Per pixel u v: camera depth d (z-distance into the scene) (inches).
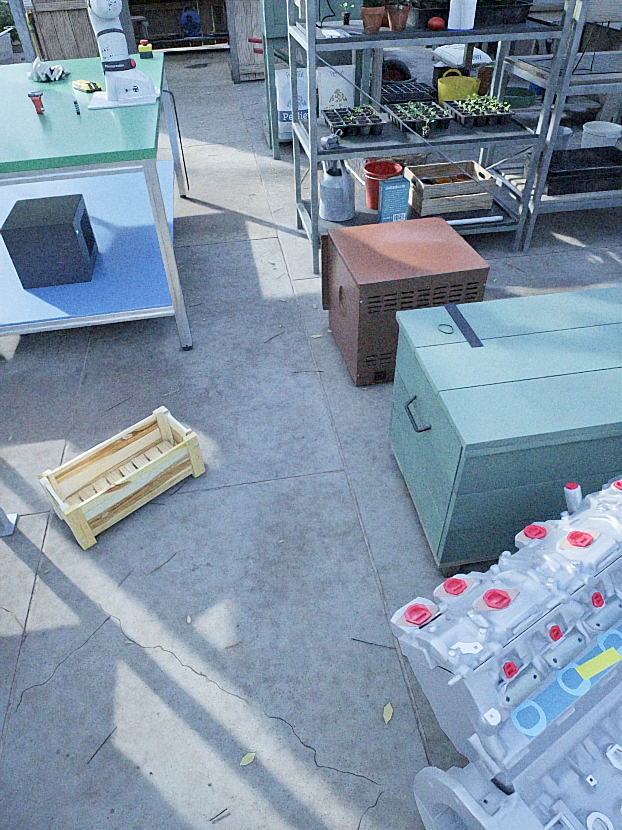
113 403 83.13
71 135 76.21
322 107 160.56
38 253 87.71
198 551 63.43
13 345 95.53
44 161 69.44
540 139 99.92
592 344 53.67
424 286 74.59
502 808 32.40
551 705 33.98
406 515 66.28
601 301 59.39
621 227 122.79
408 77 197.36
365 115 105.33
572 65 92.32
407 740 48.26
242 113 203.28
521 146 165.93
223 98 220.81
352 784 45.91
